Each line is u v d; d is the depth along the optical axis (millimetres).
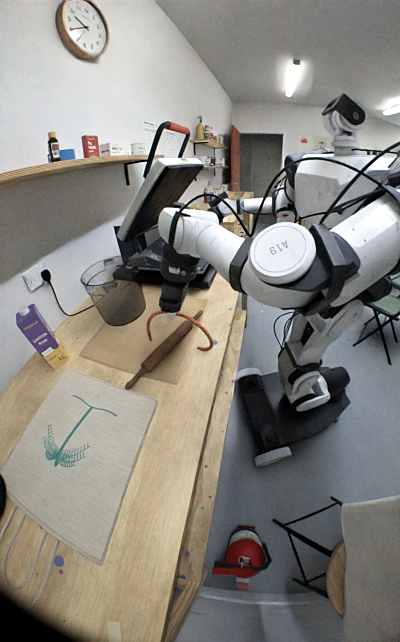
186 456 331
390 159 282
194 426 395
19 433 244
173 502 241
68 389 401
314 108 3011
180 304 445
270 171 5033
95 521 161
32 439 247
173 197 862
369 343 1606
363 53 1049
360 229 203
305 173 402
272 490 720
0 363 334
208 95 1905
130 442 329
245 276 252
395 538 68
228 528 541
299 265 195
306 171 401
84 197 701
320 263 198
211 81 1876
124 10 396
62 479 207
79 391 407
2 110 217
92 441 307
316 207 407
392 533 74
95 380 451
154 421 390
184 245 327
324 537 478
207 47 1214
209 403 450
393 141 3080
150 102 966
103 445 308
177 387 480
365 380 1293
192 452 341
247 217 2717
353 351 1540
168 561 138
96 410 377
